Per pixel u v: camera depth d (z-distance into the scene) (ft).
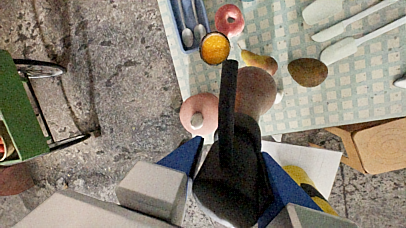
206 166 0.165
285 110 1.253
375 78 1.082
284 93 1.229
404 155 1.937
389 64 1.050
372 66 1.072
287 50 1.164
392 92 1.077
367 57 1.068
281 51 1.174
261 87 0.470
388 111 1.104
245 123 0.244
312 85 1.013
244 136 0.231
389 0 0.964
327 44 1.103
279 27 1.146
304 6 1.087
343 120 1.178
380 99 1.100
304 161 1.683
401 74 1.046
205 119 1.002
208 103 0.997
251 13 1.167
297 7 1.097
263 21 1.160
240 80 0.507
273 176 0.168
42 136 2.712
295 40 1.140
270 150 1.740
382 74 1.069
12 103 2.424
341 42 1.060
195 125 0.849
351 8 1.033
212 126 1.024
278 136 3.555
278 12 1.128
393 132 1.913
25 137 2.491
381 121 1.972
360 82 1.106
